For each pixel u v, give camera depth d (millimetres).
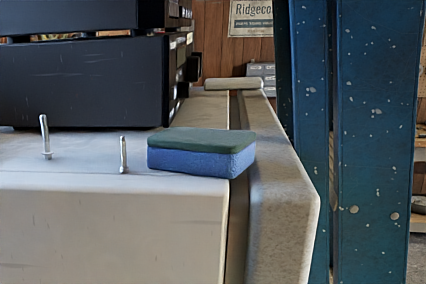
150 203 386
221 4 3555
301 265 379
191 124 623
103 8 525
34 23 551
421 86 3453
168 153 414
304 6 445
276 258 381
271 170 415
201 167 400
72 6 532
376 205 497
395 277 522
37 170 451
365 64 447
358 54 445
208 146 389
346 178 495
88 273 436
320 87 470
